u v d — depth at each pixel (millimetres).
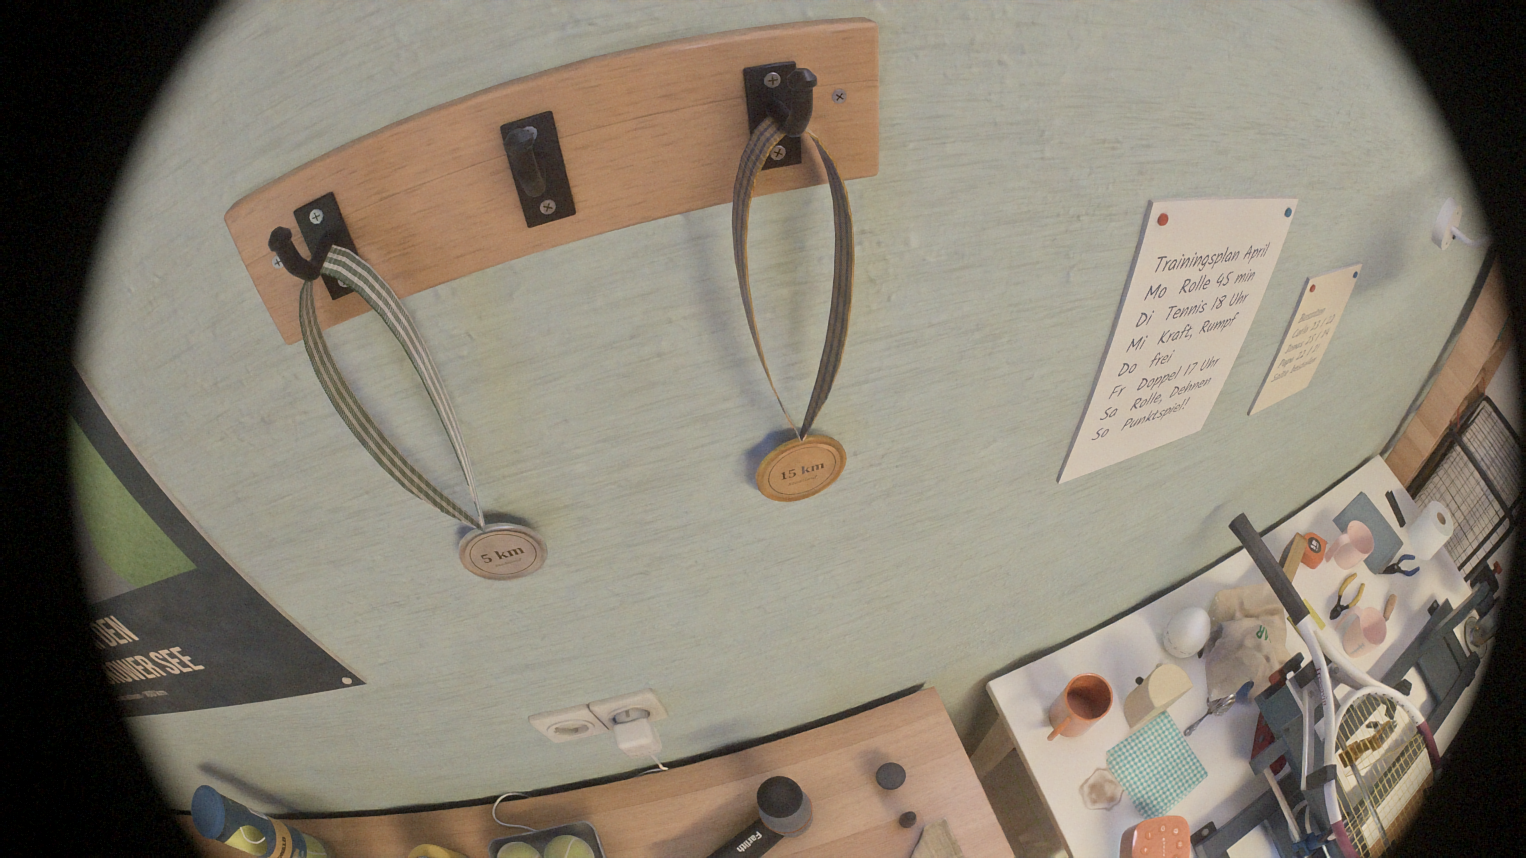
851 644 706
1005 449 525
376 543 374
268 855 516
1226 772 794
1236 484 826
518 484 382
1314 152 382
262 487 306
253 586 350
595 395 355
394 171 213
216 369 243
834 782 791
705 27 232
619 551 460
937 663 856
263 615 372
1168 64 298
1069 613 916
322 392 285
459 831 728
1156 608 1022
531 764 719
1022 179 337
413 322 282
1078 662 975
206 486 285
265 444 288
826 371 356
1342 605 939
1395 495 1103
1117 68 294
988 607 767
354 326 268
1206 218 396
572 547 440
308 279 197
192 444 262
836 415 430
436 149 215
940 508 556
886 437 463
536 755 700
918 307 385
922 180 321
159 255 186
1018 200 348
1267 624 934
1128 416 549
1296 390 674
